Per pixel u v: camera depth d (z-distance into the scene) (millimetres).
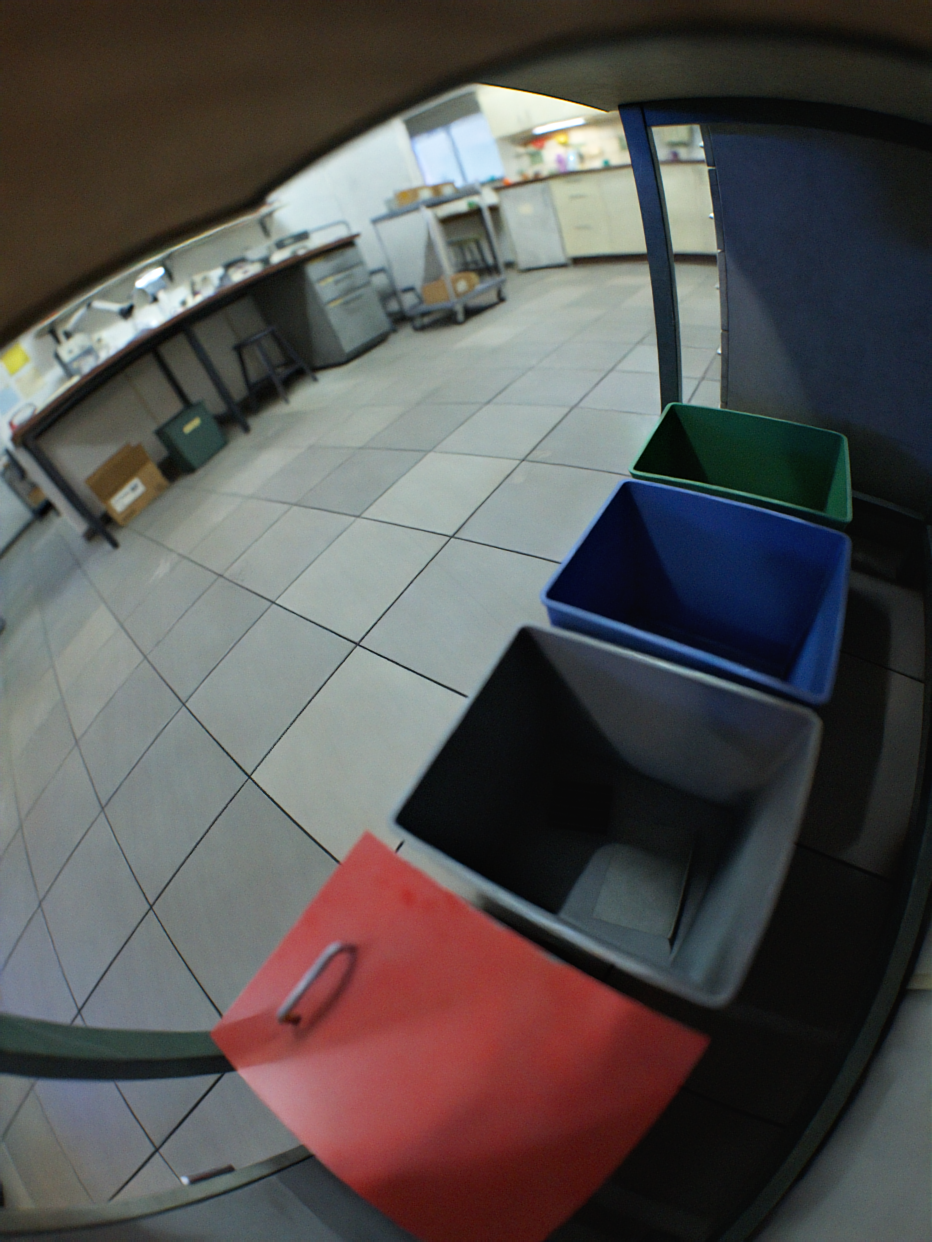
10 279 64
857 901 380
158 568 1488
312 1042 260
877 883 380
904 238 266
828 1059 272
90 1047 177
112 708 1055
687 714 413
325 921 323
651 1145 289
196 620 1165
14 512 3913
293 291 2160
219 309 2204
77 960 603
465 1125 201
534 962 267
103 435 2034
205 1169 328
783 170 309
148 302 1807
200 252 1949
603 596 618
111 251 106
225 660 1011
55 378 1660
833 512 510
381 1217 213
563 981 254
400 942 300
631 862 517
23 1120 334
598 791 583
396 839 634
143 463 1972
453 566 966
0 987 572
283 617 1038
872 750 480
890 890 366
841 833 439
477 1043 240
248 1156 348
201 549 1443
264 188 140
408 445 1416
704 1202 210
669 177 2026
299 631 987
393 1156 191
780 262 434
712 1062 334
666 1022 215
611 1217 232
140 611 1331
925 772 340
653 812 548
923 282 294
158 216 101
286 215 2218
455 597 906
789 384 586
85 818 835
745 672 354
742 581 552
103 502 1889
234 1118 392
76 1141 329
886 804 431
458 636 840
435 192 1871
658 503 554
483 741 465
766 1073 300
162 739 913
